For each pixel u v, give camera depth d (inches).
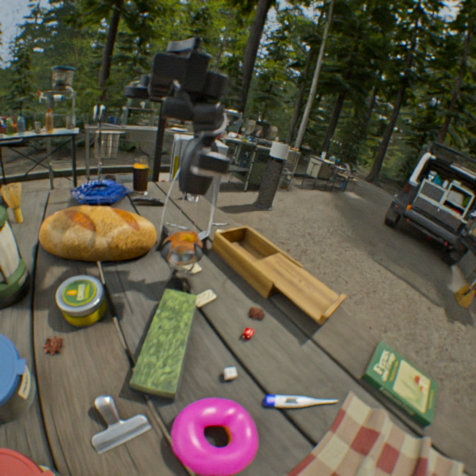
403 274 91.81
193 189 14.29
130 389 8.73
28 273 11.72
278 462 7.12
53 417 6.08
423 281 90.60
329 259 87.48
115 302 13.68
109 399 7.38
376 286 76.52
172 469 6.08
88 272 15.18
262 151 130.62
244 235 25.00
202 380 10.66
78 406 7.14
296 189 183.30
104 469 5.10
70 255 14.91
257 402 10.07
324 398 10.69
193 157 11.53
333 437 8.37
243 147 134.98
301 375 12.06
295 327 15.71
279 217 115.07
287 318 16.44
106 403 7.15
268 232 96.04
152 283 16.33
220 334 13.93
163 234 14.65
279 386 11.18
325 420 9.37
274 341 14.20
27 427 4.99
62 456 4.76
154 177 40.58
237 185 149.11
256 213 112.19
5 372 5.16
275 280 17.48
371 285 76.63
